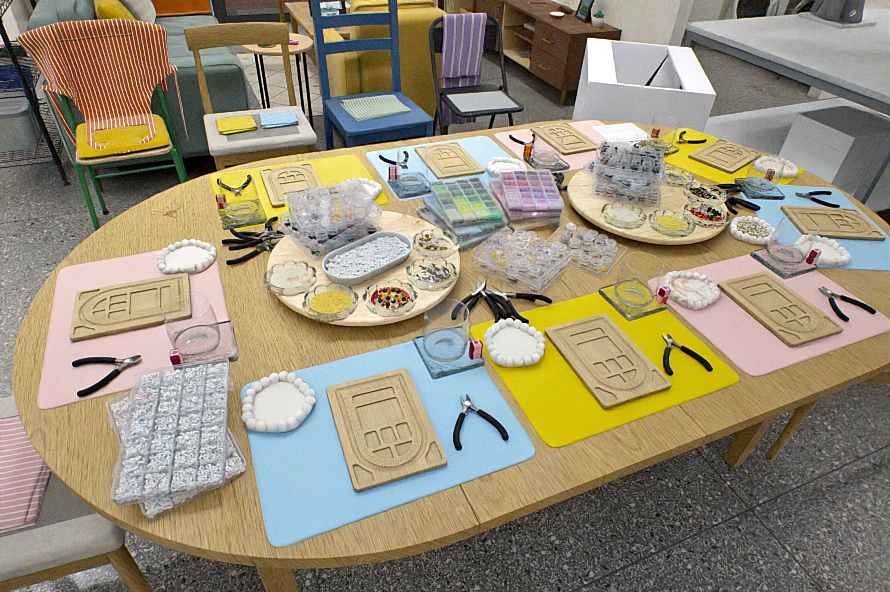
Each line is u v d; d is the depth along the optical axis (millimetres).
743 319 1114
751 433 1619
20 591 1367
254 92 4024
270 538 728
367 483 785
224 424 830
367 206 1169
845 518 1615
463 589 1416
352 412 880
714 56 5262
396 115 2625
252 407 874
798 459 1767
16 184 2877
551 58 3991
